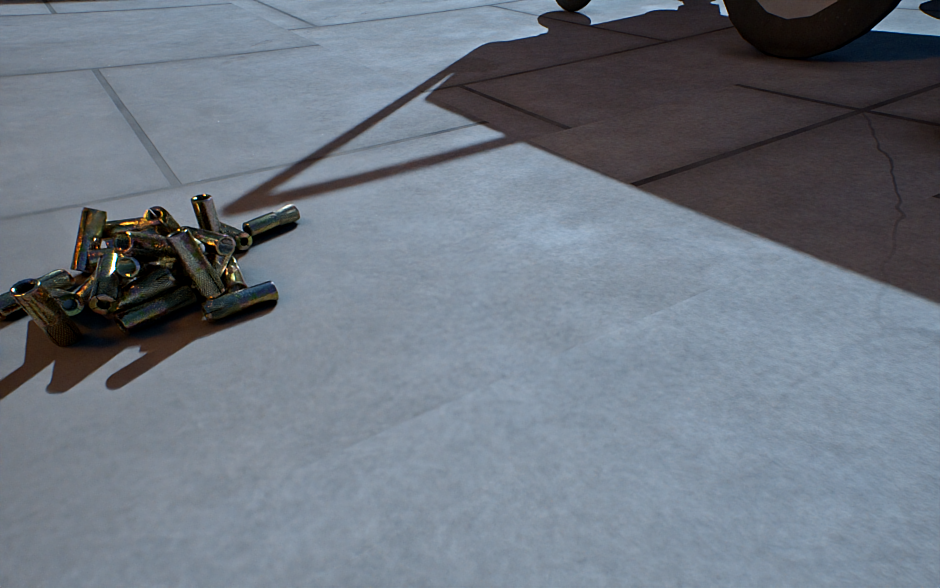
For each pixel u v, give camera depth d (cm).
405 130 82.6
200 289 45.7
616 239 55.4
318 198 64.8
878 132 74.3
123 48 124.8
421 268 52.1
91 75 107.4
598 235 56.1
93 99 95.7
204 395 39.6
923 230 54.6
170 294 46.7
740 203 60.5
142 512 32.4
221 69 111.4
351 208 62.6
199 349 43.6
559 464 33.9
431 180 68.1
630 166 69.5
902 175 64.1
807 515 31.1
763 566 28.9
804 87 90.7
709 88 93.1
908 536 30.2
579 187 65.3
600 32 130.0
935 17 121.0
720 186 64.0
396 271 51.8
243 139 80.6
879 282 48.1
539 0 166.4
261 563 29.7
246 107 92.3
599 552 29.5
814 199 60.5
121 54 120.5
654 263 51.6
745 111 83.5
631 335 43.4
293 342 44.0
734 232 55.6
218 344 44.0
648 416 36.8
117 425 37.7
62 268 53.6
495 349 42.5
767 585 28.2
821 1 96.5
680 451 34.5
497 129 81.9
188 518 32.0
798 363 40.5
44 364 42.9
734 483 32.7
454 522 31.0
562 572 28.7
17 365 42.9
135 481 34.1
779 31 102.6
